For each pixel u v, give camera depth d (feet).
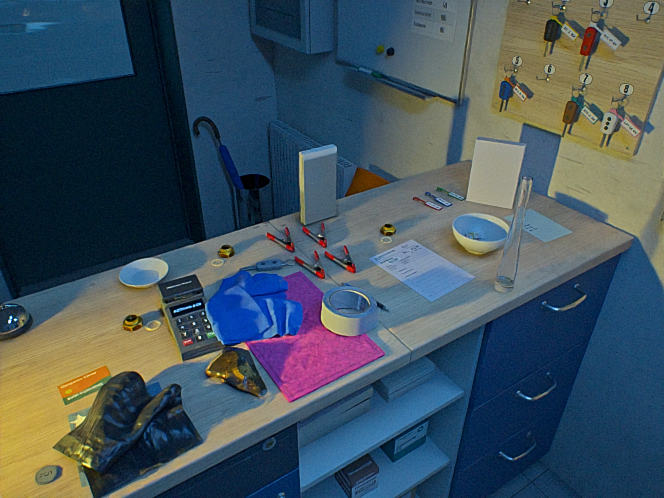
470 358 4.125
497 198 4.891
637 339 4.793
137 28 8.346
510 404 4.765
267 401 2.984
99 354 3.294
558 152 4.894
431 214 4.801
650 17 3.847
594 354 5.244
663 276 4.412
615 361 5.062
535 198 5.069
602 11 4.113
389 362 3.250
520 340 4.248
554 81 4.645
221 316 3.387
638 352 4.825
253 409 2.936
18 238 8.818
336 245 4.359
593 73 4.329
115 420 2.744
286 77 8.800
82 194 9.070
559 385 5.255
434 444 4.965
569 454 5.949
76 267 9.619
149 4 8.193
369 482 4.475
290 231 4.545
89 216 9.316
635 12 3.922
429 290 3.846
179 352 3.268
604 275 4.592
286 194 9.415
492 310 3.676
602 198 4.663
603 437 5.466
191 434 2.778
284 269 4.069
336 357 3.257
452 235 4.495
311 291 3.815
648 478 5.151
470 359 4.129
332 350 3.308
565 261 4.169
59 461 2.659
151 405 2.803
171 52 8.111
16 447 2.727
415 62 6.064
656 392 4.794
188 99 8.481
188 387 3.070
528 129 5.095
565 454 6.001
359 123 7.434
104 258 9.843
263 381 3.065
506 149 4.627
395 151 6.939
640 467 5.191
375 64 6.681
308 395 3.021
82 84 8.279
